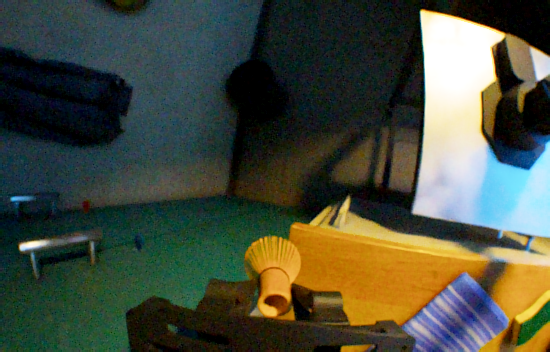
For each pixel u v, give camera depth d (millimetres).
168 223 571
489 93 286
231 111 1212
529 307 163
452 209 333
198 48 849
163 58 694
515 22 369
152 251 382
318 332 79
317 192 1206
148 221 548
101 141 456
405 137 1032
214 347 79
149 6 544
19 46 204
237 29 1071
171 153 855
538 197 246
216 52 969
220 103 1102
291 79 1253
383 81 1062
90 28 387
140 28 552
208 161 1104
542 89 152
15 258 166
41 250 177
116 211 558
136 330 79
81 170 493
